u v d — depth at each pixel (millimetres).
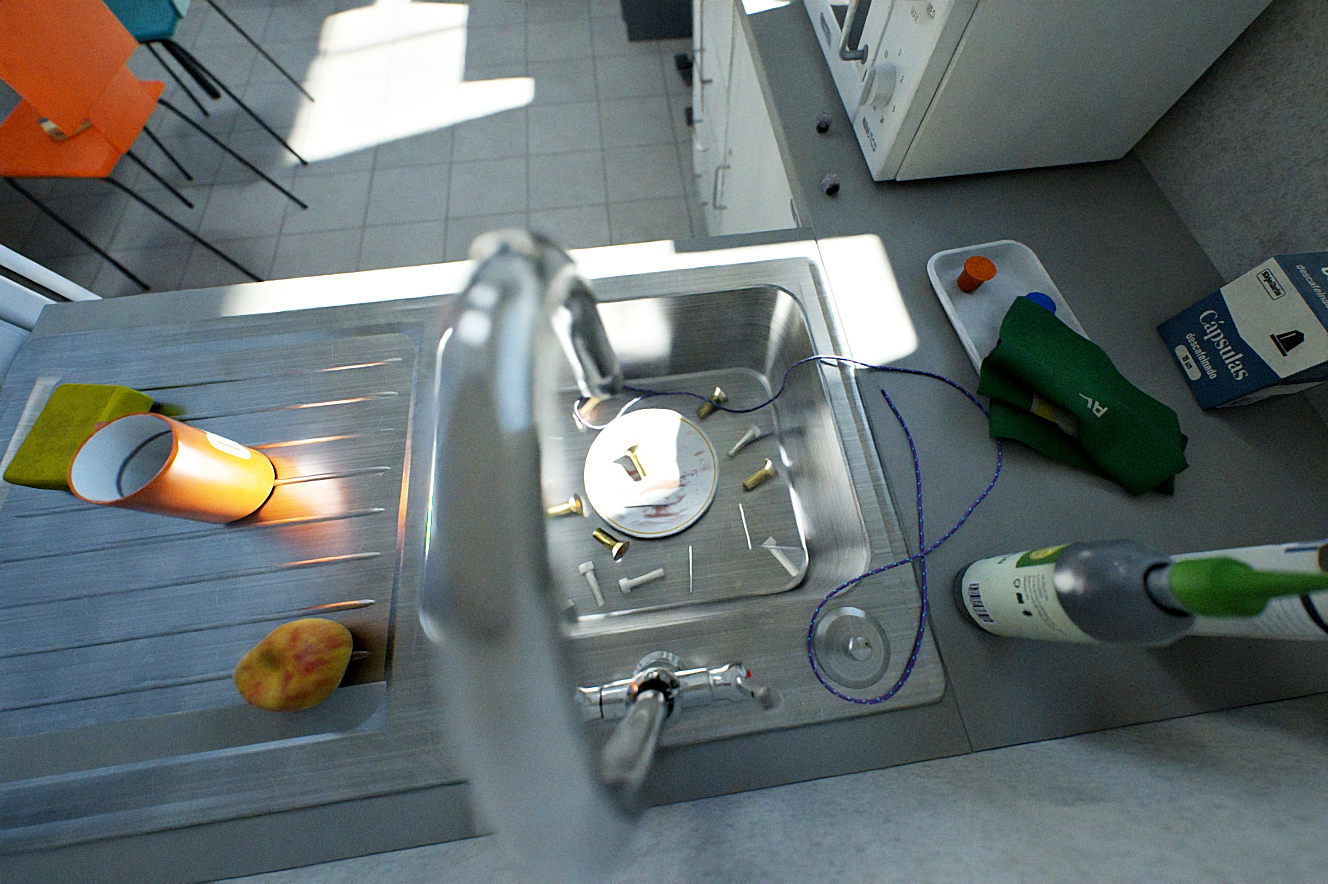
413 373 491
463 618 68
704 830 303
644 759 164
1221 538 428
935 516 434
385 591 410
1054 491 443
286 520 431
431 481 72
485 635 68
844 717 370
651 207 1785
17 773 356
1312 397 479
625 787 128
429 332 503
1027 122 522
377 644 395
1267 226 497
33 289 1627
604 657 386
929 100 483
